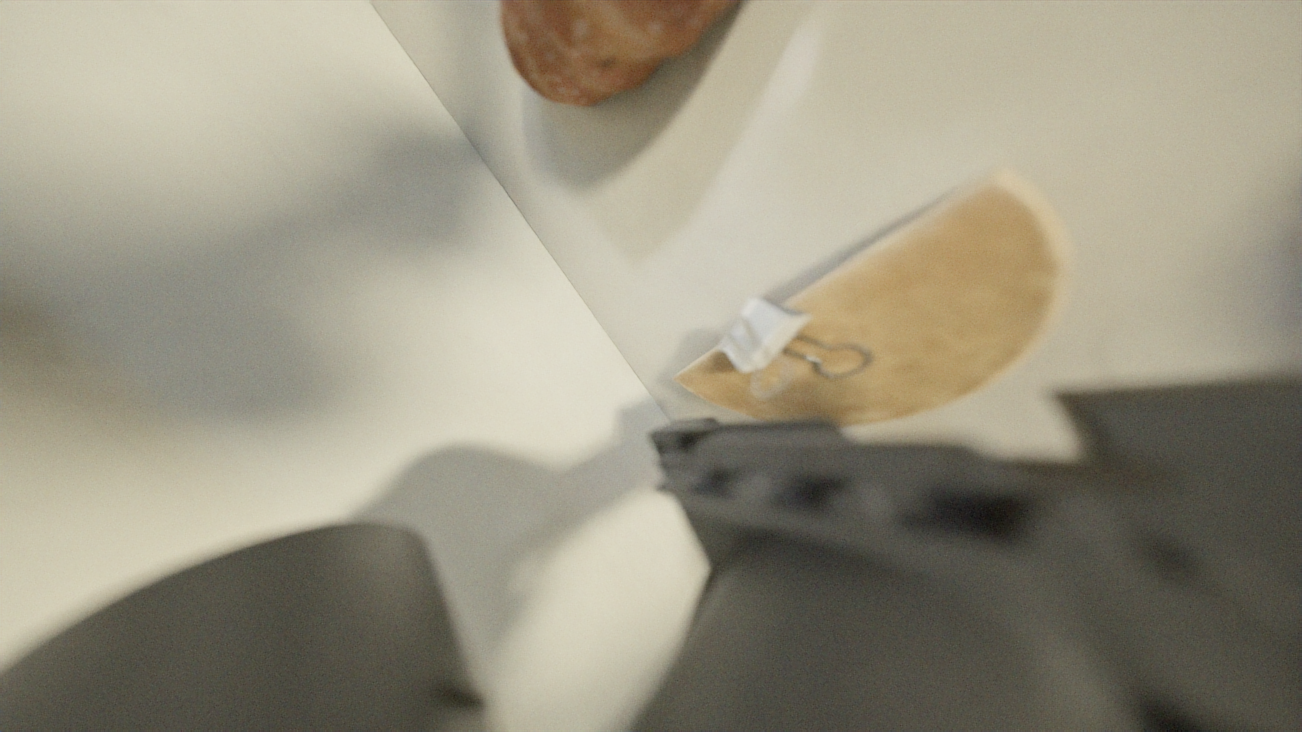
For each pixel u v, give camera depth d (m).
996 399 0.098
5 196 0.093
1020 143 0.068
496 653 0.139
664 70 0.103
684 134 0.111
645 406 0.232
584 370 0.206
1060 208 0.069
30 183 0.096
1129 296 0.071
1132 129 0.059
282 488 0.112
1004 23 0.061
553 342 0.197
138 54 0.117
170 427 0.101
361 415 0.131
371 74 0.168
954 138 0.073
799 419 0.066
